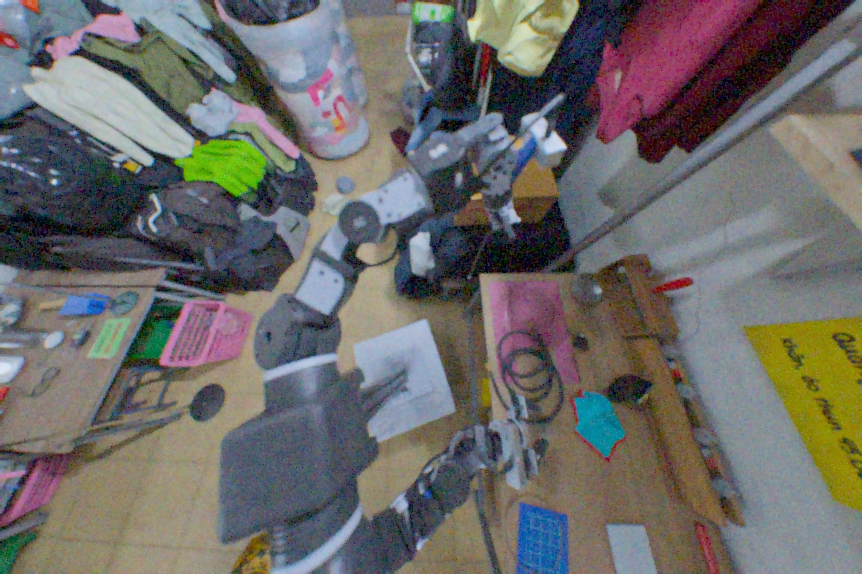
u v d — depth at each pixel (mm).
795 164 397
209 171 1236
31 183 766
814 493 374
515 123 879
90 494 1145
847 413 343
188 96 1363
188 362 1190
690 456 502
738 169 476
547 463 565
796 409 396
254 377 1364
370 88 2619
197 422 1272
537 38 622
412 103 2131
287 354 261
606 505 529
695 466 491
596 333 692
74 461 1206
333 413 239
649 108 365
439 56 970
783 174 412
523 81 740
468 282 1178
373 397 445
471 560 1014
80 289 1153
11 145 751
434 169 233
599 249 898
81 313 1040
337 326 325
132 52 1126
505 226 353
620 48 431
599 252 898
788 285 407
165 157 1322
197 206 1135
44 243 1039
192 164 1269
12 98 947
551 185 719
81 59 1017
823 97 365
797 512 393
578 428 585
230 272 1329
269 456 201
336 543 204
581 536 508
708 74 303
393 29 3237
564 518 520
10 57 1012
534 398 626
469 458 359
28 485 1066
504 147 232
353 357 1396
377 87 2623
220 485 194
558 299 740
